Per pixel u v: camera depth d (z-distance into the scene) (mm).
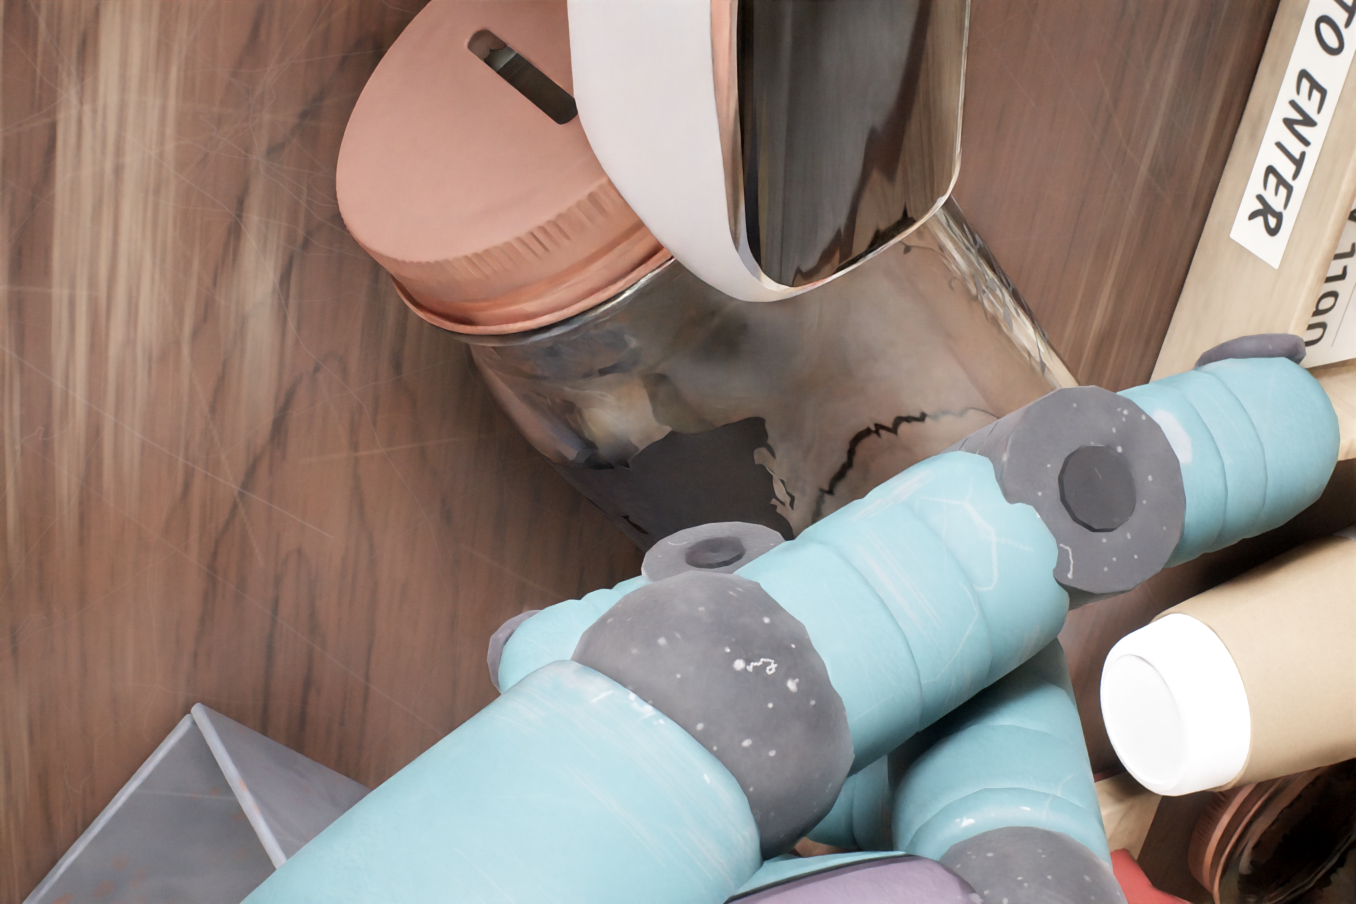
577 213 272
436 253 281
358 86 325
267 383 347
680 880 132
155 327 329
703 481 309
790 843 146
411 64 315
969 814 148
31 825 370
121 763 374
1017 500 154
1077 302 449
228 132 317
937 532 152
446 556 390
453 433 375
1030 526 153
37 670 352
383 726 405
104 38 296
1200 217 456
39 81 294
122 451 338
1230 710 494
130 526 347
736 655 142
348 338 351
